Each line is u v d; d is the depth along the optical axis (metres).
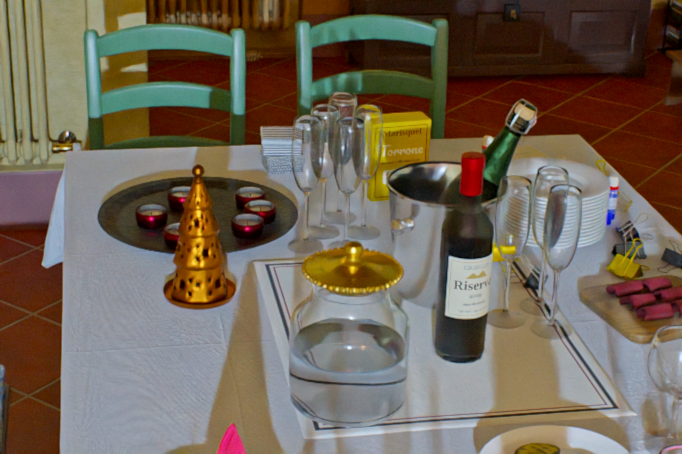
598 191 2.248
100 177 2.510
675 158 4.915
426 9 5.527
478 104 5.422
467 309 1.858
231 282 2.094
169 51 5.913
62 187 2.662
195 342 1.932
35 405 3.201
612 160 4.871
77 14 3.965
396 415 1.764
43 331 3.542
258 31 5.983
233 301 2.056
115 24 3.937
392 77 3.234
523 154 2.692
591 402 1.809
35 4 3.809
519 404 1.799
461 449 1.691
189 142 3.143
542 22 5.648
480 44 5.636
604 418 1.773
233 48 3.075
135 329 1.963
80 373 1.840
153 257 2.193
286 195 2.457
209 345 1.925
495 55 5.668
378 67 5.591
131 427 1.719
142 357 1.887
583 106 5.440
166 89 3.096
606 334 1.994
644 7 5.697
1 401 2.280
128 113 4.053
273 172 2.550
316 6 5.882
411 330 1.985
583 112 5.369
